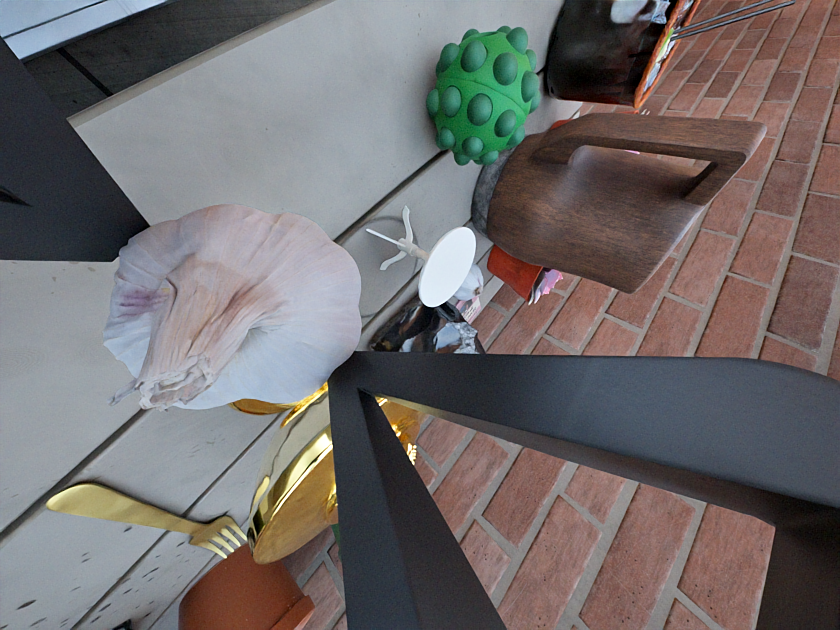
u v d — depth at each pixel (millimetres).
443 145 135
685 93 757
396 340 220
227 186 93
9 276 66
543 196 183
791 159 530
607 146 143
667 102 758
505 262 339
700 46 905
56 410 88
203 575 227
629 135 133
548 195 181
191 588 221
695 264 456
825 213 447
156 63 438
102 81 406
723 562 265
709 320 401
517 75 108
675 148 122
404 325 227
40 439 89
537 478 347
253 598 219
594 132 143
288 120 97
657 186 153
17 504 93
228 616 206
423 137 153
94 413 98
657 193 152
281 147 100
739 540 270
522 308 495
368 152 131
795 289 391
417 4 109
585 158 170
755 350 364
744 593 250
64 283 74
